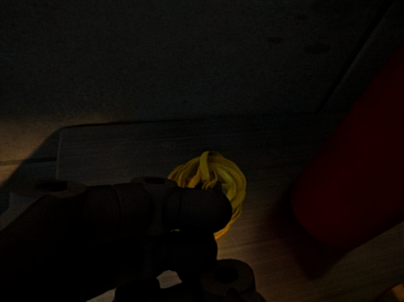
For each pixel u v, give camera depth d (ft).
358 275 0.676
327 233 0.679
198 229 0.266
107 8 0.614
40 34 0.624
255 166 0.854
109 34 0.663
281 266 0.662
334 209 0.619
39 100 0.763
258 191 0.795
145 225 0.247
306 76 0.941
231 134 0.929
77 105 0.808
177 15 0.666
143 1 0.621
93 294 0.245
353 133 0.529
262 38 0.776
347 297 0.637
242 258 0.660
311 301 0.619
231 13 0.694
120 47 0.696
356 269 0.686
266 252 0.679
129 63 0.739
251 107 1.002
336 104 1.112
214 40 0.745
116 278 0.257
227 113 0.997
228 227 0.673
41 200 0.173
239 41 0.766
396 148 0.454
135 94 0.828
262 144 0.921
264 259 0.667
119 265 0.258
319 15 0.759
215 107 0.957
